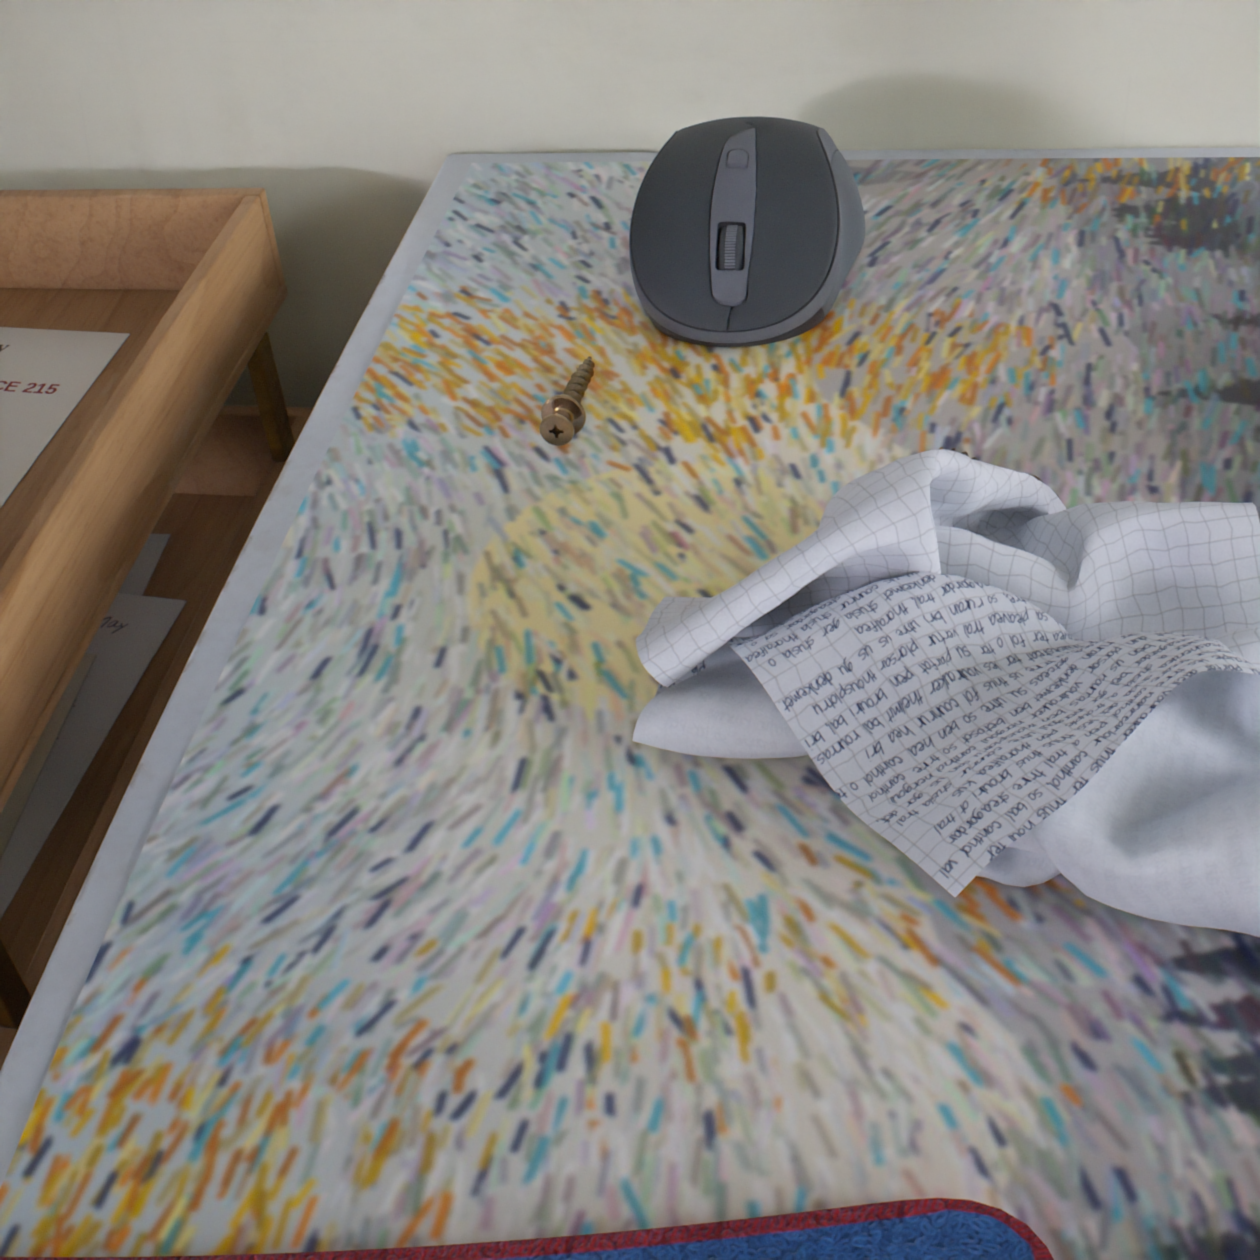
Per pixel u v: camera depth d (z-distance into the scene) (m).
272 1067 0.338
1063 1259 0.307
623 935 0.373
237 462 0.709
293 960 0.362
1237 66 0.663
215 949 0.363
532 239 0.621
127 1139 0.319
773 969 0.366
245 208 0.643
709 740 0.404
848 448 0.521
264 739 0.419
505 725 0.426
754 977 0.364
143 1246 0.299
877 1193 0.319
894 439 0.525
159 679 0.624
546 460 0.516
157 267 0.666
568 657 0.447
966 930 0.375
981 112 0.672
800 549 0.414
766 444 0.523
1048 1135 0.331
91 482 0.516
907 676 0.397
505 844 0.394
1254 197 0.641
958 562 0.440
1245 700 0.394
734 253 0.564
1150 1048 0.348
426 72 0.665
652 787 0.410
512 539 0.486
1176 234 0.620
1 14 0.653
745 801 0.407
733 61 0.663
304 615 0.458
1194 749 0.392
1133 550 0.444
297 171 0.684
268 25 0.656
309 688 0.435
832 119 0.673
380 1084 0.336
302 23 0.655
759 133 0.596
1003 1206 0.317
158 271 0.667
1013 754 0.369
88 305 0.662
